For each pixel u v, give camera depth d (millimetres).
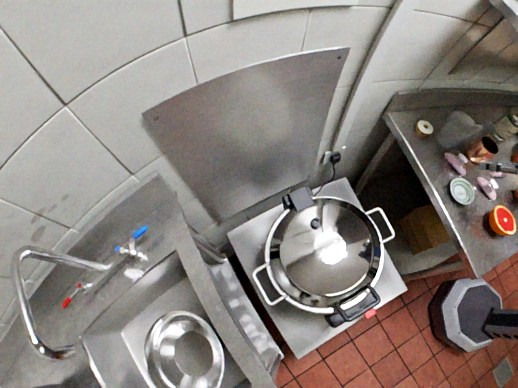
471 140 810
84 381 274
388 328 1612
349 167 1022
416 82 562
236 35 162
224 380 671
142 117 170
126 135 170
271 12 155
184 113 236
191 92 206
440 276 1774
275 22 178
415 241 1311
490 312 1645
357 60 375
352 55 351
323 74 370
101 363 337
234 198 666
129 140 184
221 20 119
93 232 238
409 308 1675
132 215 323
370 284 835
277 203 951
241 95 297
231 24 136
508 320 1472
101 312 316
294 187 905
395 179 1343
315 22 218
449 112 764
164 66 124
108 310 341
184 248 437
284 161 657
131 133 176
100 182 188
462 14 297
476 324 1602
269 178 701
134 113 150
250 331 1038
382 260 894
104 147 146
